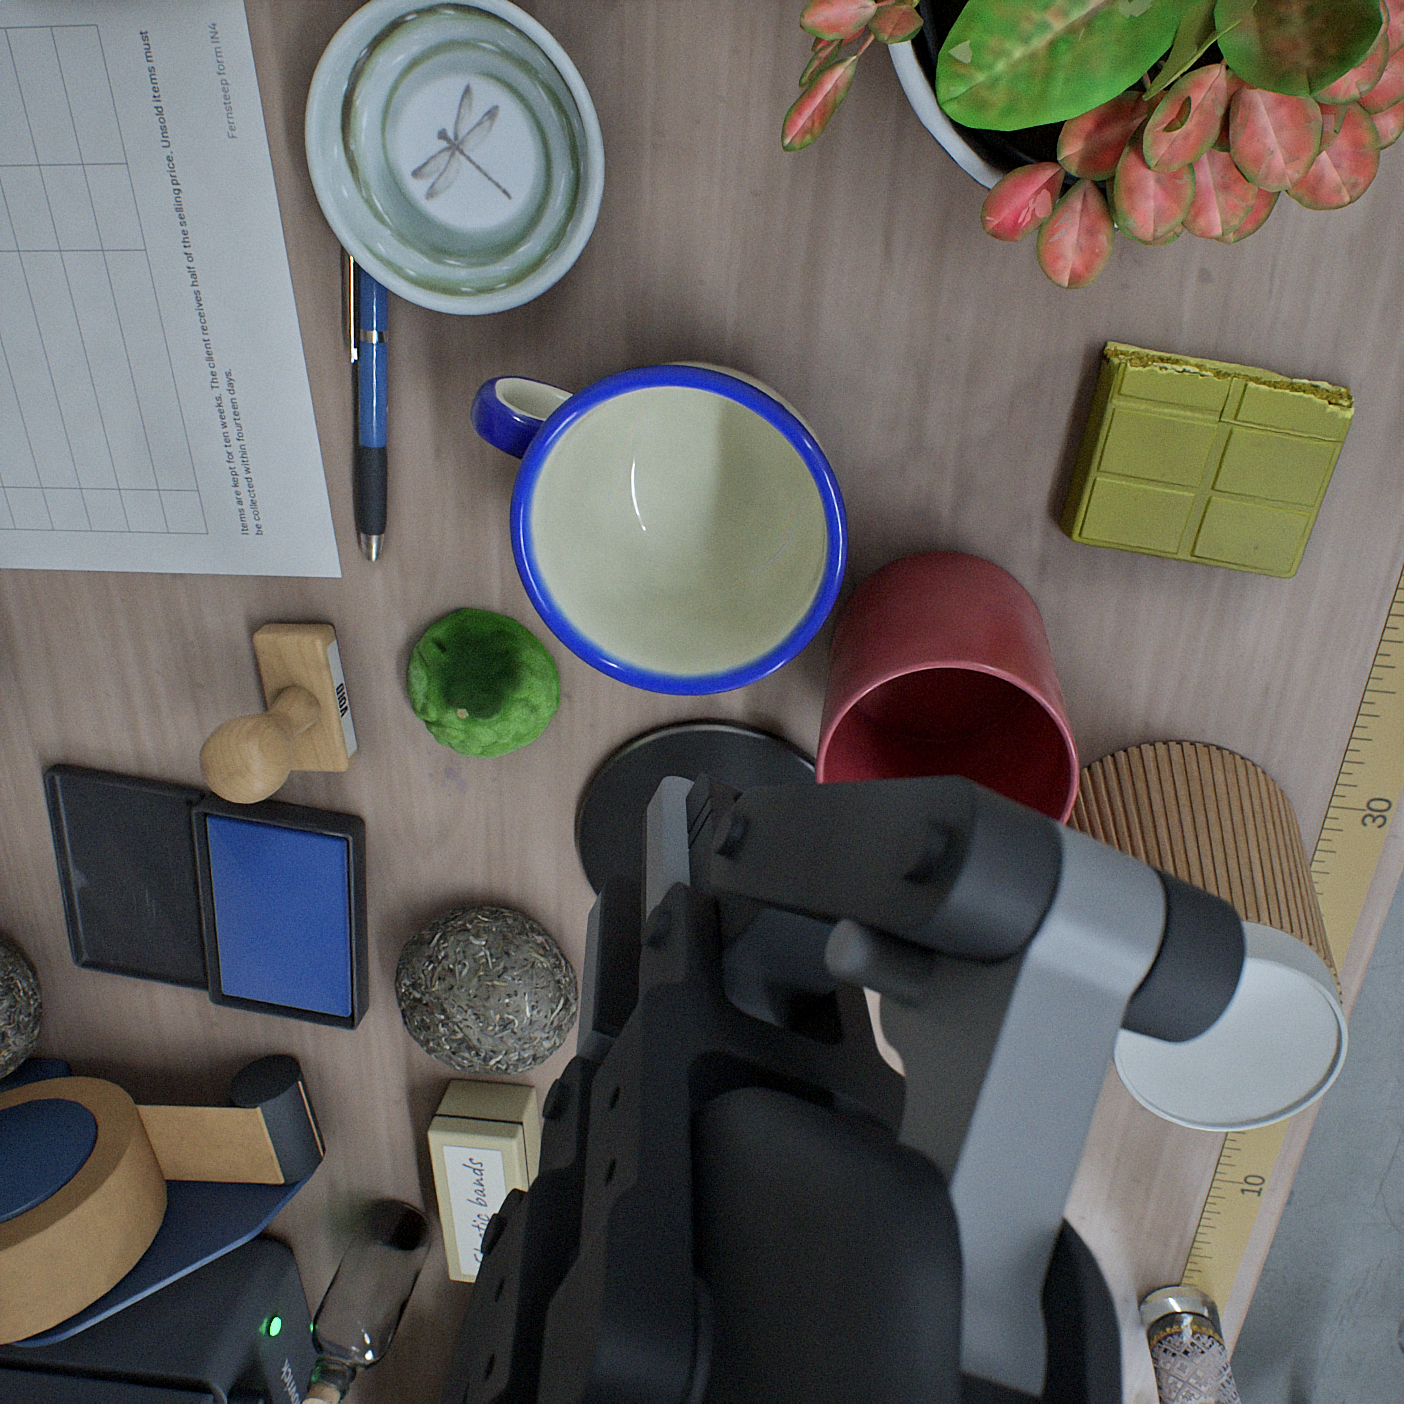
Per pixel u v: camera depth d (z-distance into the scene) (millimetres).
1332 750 456
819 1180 85
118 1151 549
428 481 457
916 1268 75
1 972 557
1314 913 404
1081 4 216
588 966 176
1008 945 85
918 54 317
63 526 485
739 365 423
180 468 467
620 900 186
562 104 381
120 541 484
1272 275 389
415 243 407
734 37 379
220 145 413
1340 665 442
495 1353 117
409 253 407
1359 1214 1721
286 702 474
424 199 403
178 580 489
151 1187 566
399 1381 699
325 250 424
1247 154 252
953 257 399
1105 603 443
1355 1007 1571
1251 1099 396
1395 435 405
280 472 462
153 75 406
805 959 136
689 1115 110
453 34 377
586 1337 89
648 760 489
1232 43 199
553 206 398
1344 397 392
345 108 386
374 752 513
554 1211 130
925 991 95
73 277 440
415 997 518
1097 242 284
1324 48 195
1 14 404
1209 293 393
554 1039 530
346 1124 613
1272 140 251
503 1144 555
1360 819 466
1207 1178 555
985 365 412
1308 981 371
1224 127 255
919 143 385
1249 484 402
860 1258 77
